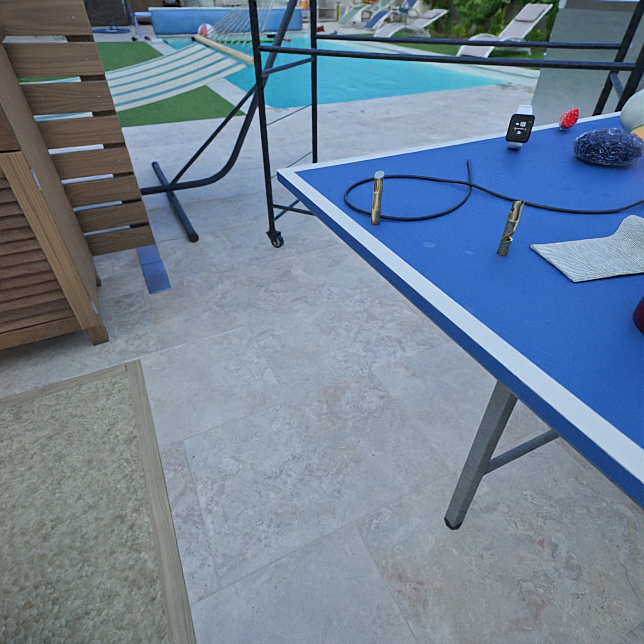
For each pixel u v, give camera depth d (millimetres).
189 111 4111
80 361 1386
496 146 711
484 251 431
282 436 1155
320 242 2038
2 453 1118
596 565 907
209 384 1306
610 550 931
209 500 1013
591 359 307
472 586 872
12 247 1140
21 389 1292
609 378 292
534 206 516
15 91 1208
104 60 6604
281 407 1235
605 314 349
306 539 942
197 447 1128
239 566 900
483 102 4436
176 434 1161
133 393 1276
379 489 1035
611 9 1820
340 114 4057
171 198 2345
